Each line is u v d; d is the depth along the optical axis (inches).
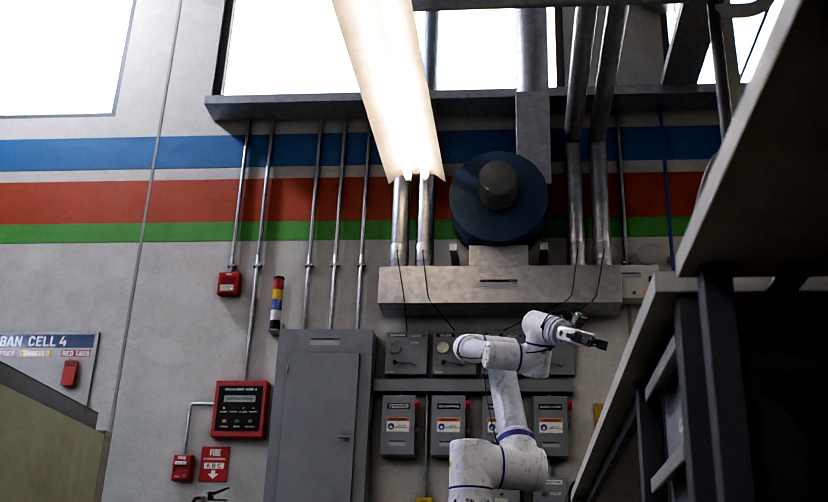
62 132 221.83
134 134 219.87
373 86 165.91
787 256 42.46
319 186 210.04
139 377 195.64
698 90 202.63
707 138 206.53
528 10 211.63
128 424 191.78
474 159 196.10
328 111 213.91
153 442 189.82
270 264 203.45
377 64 156.85
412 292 187.90
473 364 188.58
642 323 52.20
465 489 126.83
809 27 26.62
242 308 199.88
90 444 88.49
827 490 44.98
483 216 190.67
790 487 45.18
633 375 62.39
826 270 43.94
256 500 183.39
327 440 180.48
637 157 206.14
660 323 51.96
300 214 207.63
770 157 33.82
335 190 209.29
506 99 207.17
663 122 209.13
